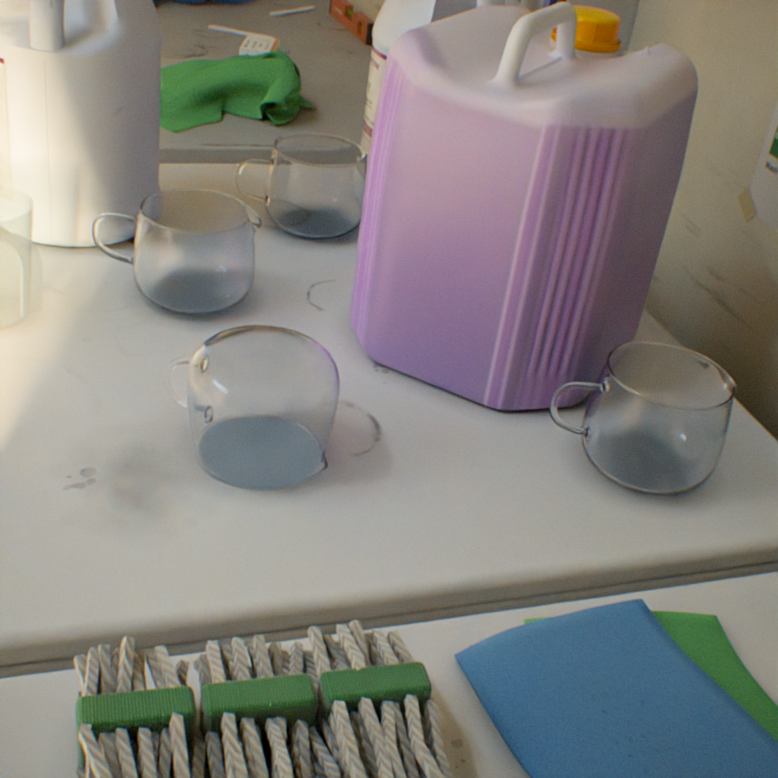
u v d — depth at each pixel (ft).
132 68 2.929
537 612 2.085
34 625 1.896
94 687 1.602
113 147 3.004
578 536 2.300
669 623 2.056
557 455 2.549
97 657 1.658
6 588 1.963
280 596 2.036
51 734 1.705
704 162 3.665
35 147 2.950
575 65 2.643
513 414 2.677
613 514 2.381
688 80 2.605
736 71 3.466
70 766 1.660
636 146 2.356
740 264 3.519
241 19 6.724
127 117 2.990
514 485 2.427
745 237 3.485
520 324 2.527
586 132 2.299
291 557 2.132
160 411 2.499
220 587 2.036
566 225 2.397
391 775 1.541
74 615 1.929
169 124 4.949
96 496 2.214
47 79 2.844
